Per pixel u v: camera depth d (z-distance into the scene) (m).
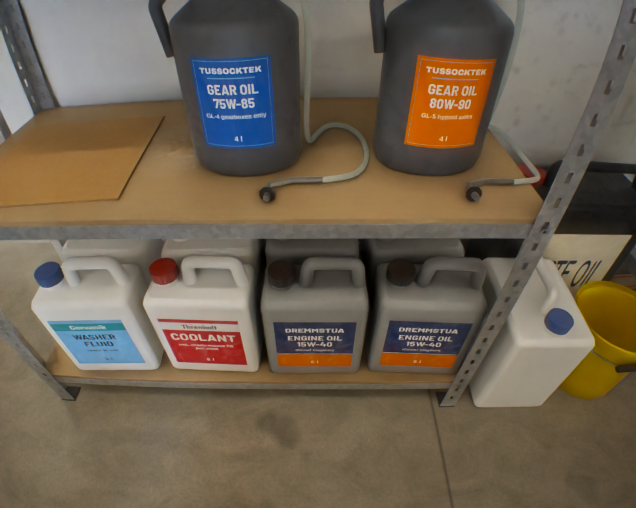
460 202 0.514
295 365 0.773
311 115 0.722
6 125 0.861
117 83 0.778
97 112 0.761
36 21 0.680
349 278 0.688
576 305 0.738
